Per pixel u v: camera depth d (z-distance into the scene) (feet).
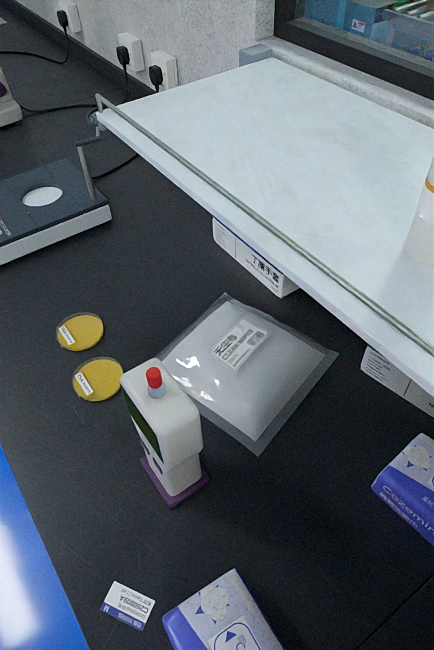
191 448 1.925
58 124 4.915
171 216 3.788
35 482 2.354
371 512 2.204
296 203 2.079
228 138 2.484
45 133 4.793
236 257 3.382
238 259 3.371
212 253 3.469
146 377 1.762
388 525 2.163
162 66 4.370
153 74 4.409
